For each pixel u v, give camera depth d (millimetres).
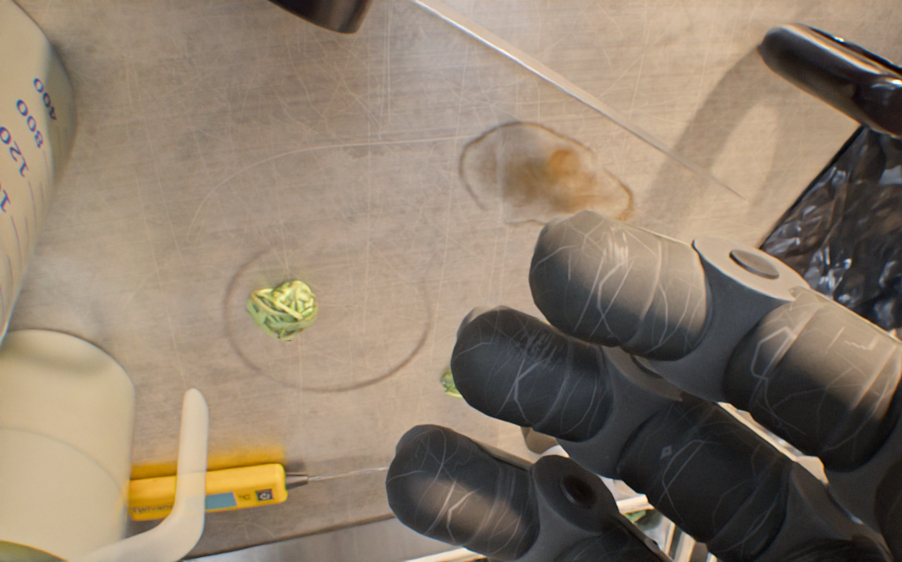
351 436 472
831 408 68
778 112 390
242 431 444
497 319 84
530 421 85
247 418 438
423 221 378
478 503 85
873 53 350
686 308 72
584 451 90
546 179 380
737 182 415
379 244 381
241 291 378
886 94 295
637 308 71
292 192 349
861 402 67
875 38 372
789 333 70
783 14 351
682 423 84
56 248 332
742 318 72
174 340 387
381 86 326
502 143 360
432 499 83
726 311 72
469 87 337
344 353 424
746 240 447
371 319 412
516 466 90
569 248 71
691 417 84
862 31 368
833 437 69
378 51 315
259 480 456
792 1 347
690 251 74
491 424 500
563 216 79
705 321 73
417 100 335
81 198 320
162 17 280
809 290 74
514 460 92
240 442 450
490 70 334
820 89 314
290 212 356
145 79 294
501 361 81
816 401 68
